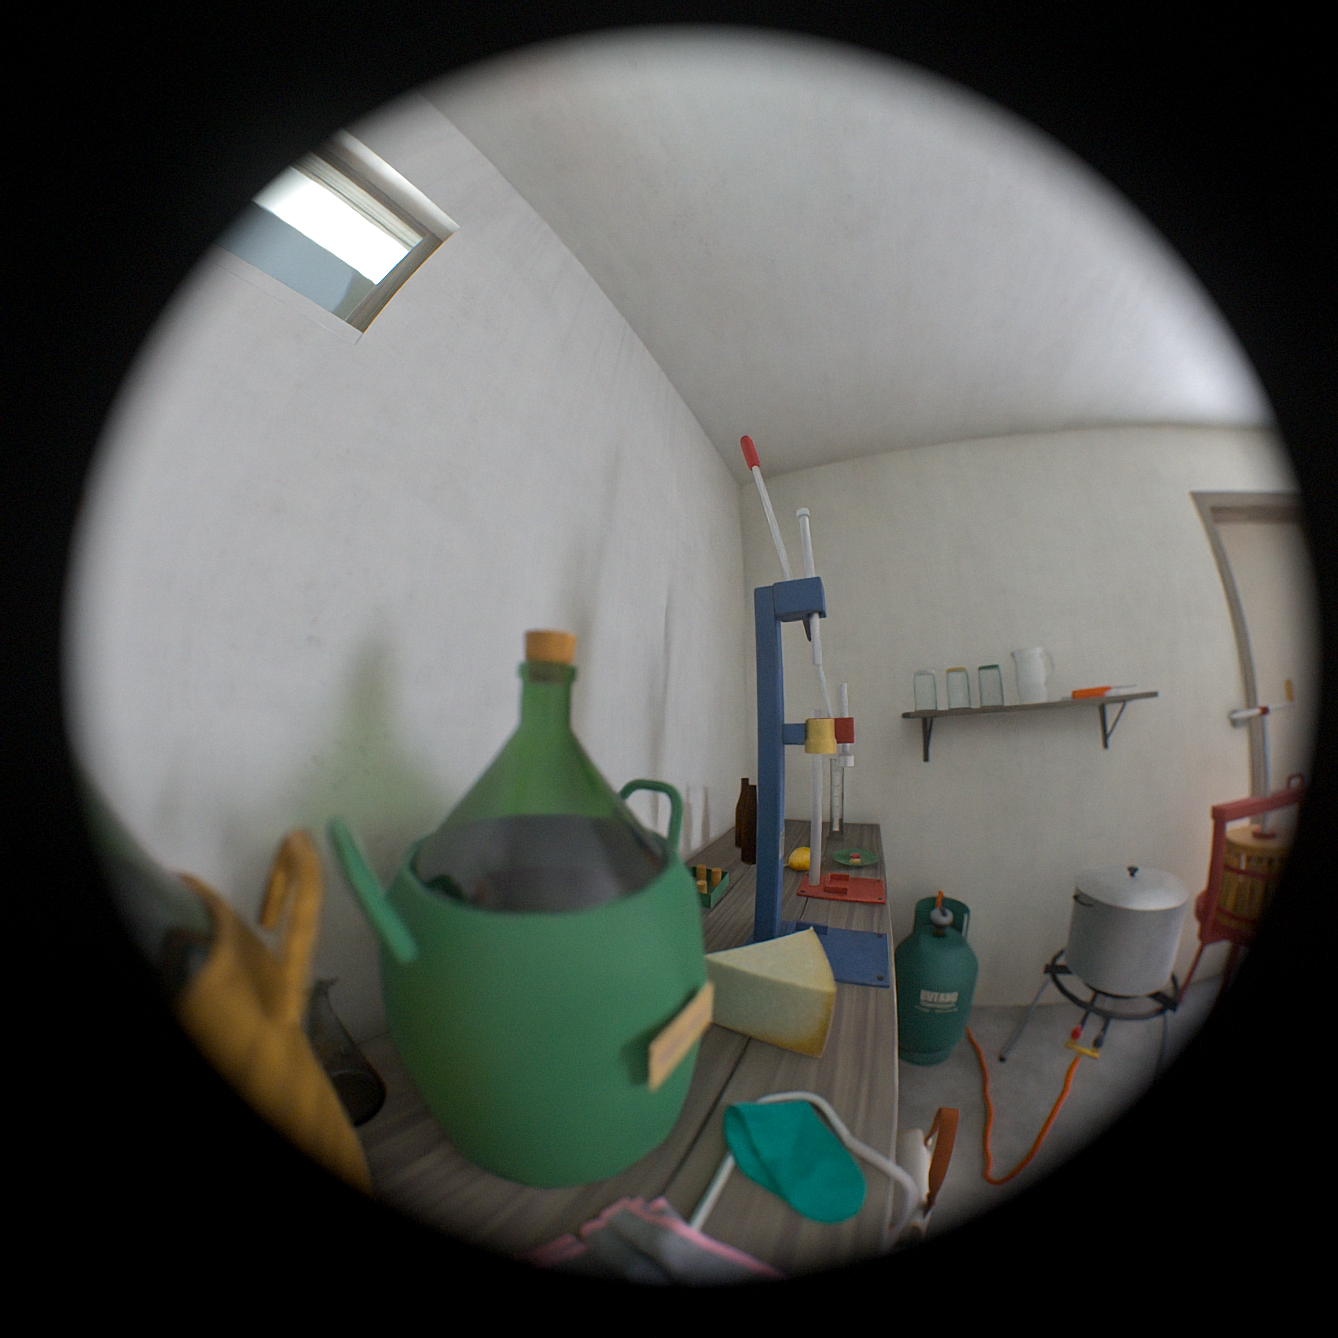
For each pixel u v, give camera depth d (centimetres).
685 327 89.2
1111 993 38.8
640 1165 13.8
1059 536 99.8
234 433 17.2
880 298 71.8
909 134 26.6
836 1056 25.4
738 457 154.0
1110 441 87.3
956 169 30.6
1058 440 100.6
